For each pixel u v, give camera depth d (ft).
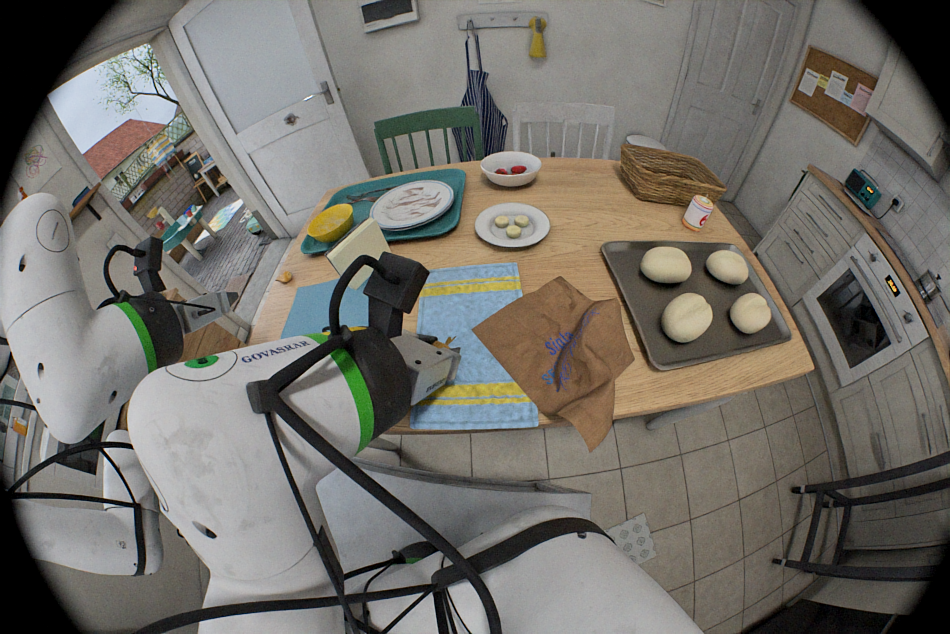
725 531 2.357
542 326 1.279
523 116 2.447
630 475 3.010
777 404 3.099
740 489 2.606
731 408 3.230
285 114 3.241
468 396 1.165
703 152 4.818
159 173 6.592
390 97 3.996
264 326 1.479
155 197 6.816
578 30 2.825
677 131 4.484
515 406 1.129
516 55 3.404
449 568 0.534
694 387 1.101
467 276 1.502
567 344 1.166
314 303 1.519
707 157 4.923
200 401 0.251
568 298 1.369
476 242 1.660
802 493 2.136
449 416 1.126
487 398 1.155
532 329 1.271
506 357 1.215
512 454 3.301
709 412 3.262
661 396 1.101
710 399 1.118
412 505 1.243
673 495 2.783
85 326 0.221
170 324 0.576
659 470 2.983
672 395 1.097
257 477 0.291
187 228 5.792
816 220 2.453
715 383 1.096
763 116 3.276
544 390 1.156
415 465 3.292
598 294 1.402
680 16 2.012
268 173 4.321
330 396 0.462
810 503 2.096
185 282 2.979
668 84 3.490
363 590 0.527
